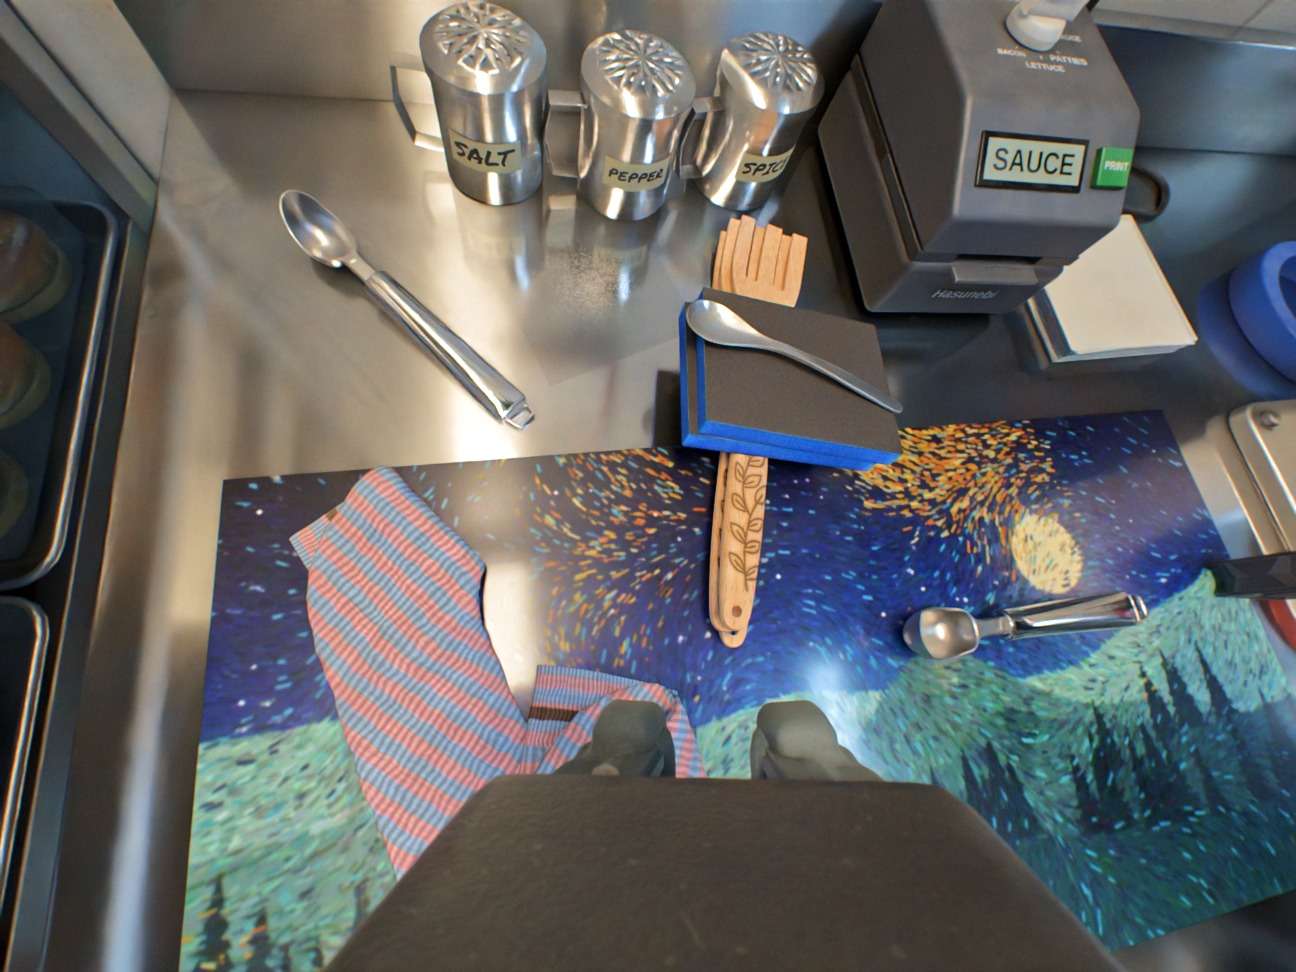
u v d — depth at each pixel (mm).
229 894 241
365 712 268
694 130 447
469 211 382
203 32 342
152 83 387
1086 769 330
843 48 411
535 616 301
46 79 351
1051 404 422
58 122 373
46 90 353
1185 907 314
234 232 345
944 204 327
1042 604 344
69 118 371
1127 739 341
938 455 384
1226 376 468
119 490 287
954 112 316
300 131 378
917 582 349
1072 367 439
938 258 358
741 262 383
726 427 284
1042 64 327
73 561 370
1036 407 418
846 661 324
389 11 346
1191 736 349
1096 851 315
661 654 306
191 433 302
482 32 307
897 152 365
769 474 355
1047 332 437
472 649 282
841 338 333
